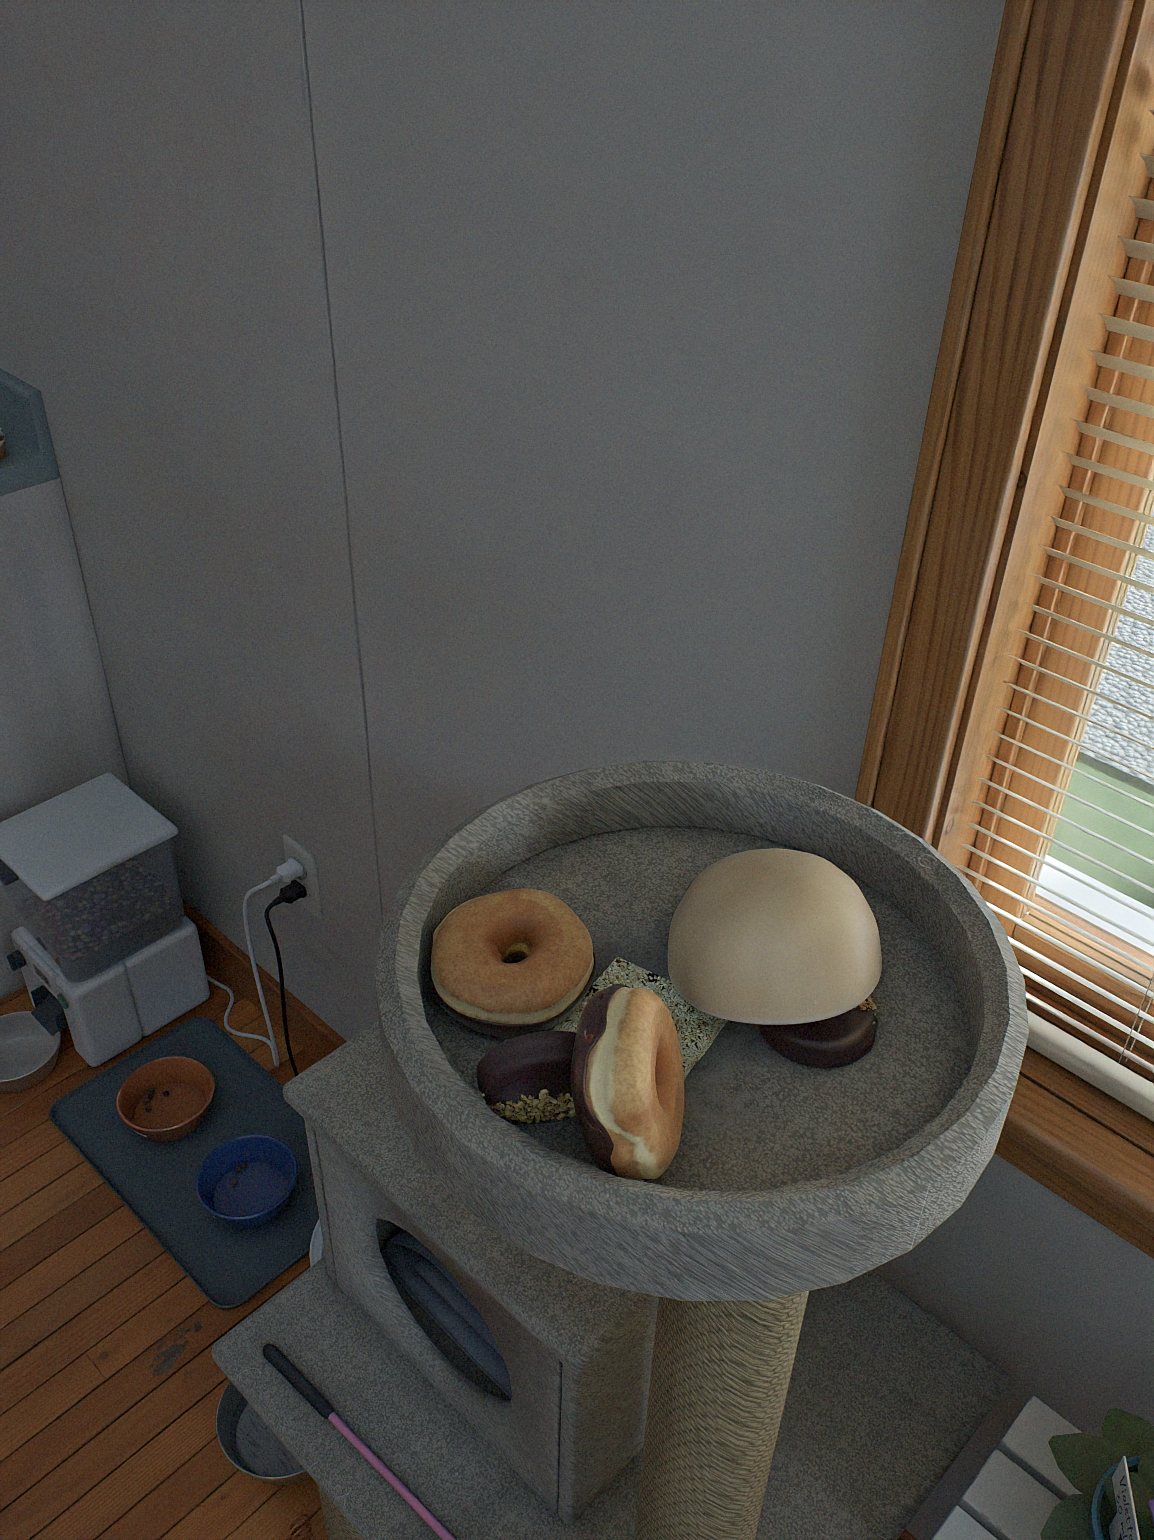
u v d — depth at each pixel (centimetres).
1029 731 98.1
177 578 169.6
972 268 76.3
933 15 73.9
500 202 102.6
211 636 169.9
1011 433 79.3
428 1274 115.3
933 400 81.5
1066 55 68.5
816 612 97.8
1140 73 69.3
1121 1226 100.5
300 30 110.3
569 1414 92.4
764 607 101.1
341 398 128.1
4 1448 157.1
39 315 165.4
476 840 79.7
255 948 205.1
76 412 169.7
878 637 94.7
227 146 123.9
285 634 155.9
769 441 94.1
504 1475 104.9
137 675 192.1
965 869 101.9
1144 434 83.0
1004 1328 117.4
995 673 92.0
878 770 97.9
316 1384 110.3
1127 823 89.9
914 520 86.1
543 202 99.6
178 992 206.6
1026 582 88.8
